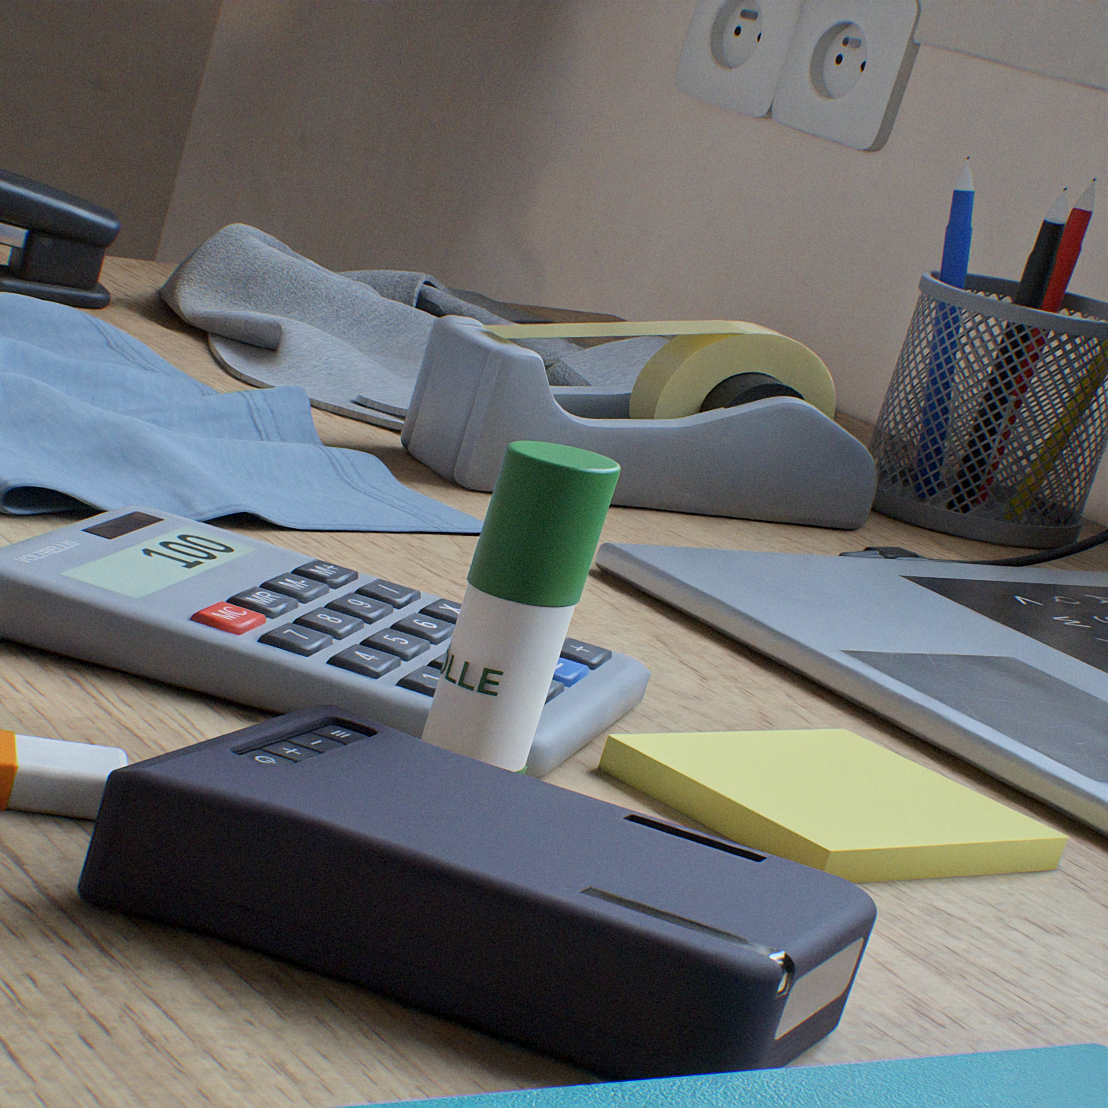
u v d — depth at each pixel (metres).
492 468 1.020
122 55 1.882
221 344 1.175
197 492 0.907
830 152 1.400
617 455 1.036
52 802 0.632
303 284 1.222
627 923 0.552
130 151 1.909
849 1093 0.531
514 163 1.615
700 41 1.472
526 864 0.572
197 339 1.191
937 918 0.685
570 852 0.584
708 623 0.900
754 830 0.705
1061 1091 0.552
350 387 1.130
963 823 0.730
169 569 0.777
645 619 0.899
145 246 1.940
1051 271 1.091
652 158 1.513
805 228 1.411
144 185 1.923
